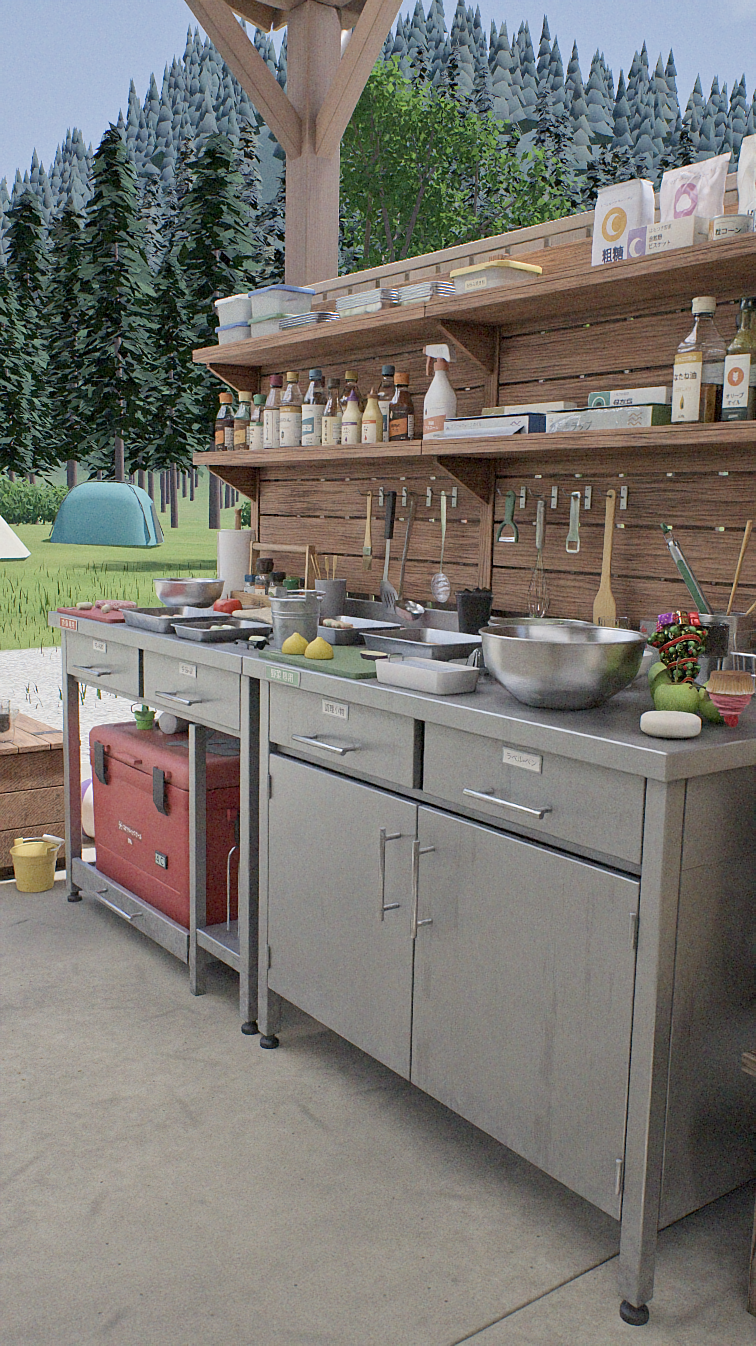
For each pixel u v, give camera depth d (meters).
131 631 2.754
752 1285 1.644
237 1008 2.624
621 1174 1.617
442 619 2.802
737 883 1.622
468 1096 1.884
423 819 1.929
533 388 2.531
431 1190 1.937
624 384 2.322
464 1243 1.798
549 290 2.190
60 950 2.942
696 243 1.959
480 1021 1.846
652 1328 1.619
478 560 2.711
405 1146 2.069
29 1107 2.175
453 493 2.770
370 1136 2.100
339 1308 1.646
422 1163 2.016
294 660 2.201
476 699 1.848
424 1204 1.897
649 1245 1.612
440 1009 1.928
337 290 3.213
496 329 2.604
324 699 2.146
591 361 2.389
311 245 3.339
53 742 3.497
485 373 2.644
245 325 3.204
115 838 3.091
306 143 3.290
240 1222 1.839
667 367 2.290
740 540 2.126
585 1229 1.840
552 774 1.673
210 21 3.101
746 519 2.113
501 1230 1.833
